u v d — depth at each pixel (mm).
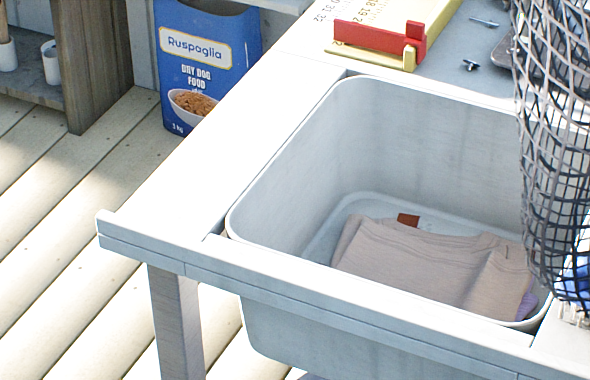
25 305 2413
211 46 2631
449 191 1433
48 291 2444
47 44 2985
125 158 2784
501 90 1374
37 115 2925
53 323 2373
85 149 2814
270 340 1259
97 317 2385
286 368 2272
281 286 1113
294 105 1357
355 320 1095
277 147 1297
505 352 1032
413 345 1078
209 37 2619
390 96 1401
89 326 2366
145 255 1178
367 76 1401
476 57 1428
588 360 1049
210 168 1271
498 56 1396
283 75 1404
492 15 1503
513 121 1343
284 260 1158
